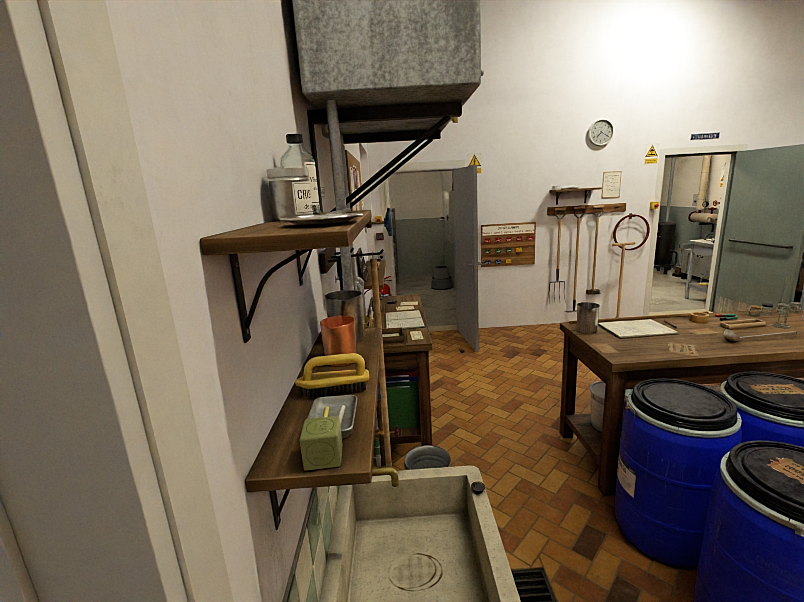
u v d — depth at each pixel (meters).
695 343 2.382
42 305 0.337
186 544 0.452
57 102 0.320
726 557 1.474
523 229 5.103
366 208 4.937
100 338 0.350
